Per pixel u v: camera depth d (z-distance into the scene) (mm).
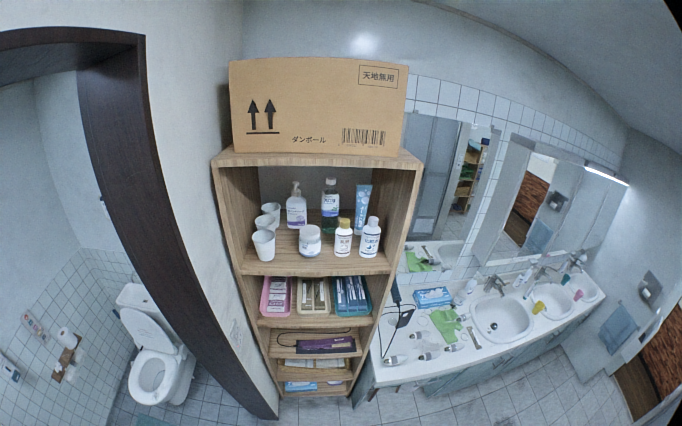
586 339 1127
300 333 1091
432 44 667
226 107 603
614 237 1013
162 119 311
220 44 483
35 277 621
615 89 432
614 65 277
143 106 248
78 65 162
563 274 1357
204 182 503
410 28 639
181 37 305
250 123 487
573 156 714
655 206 527
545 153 713
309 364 1200
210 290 523
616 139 798
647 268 579
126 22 163
